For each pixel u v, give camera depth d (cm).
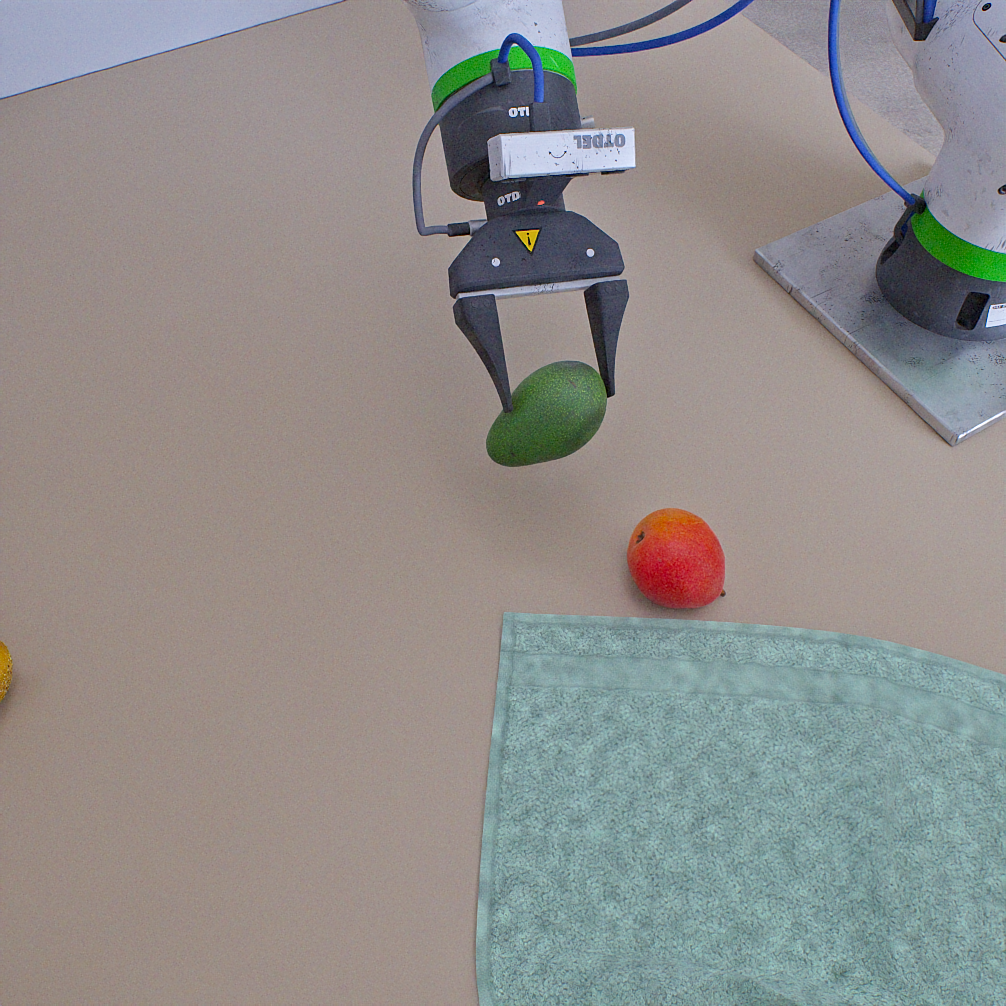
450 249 92.6
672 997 52.1
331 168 100.1
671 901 57.5
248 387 82.2
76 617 69.2
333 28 116.2
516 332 86.0
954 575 71.1
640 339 85.4
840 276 88.0
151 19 109.6
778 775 61.9
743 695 65.2
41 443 78.7
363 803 61.3
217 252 92.4
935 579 70.9
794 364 83.6
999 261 76.7
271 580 71.0
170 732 64.2
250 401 81.3
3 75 105.9
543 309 87.7
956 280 79.8
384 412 80.5
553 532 73.4
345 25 116.6
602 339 63.3
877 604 69.7
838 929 56.2
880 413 80.3
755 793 61.2
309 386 82.3
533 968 55.1
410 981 55.3
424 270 90.8
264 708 65.1
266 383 82.5
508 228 60.8
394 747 63.5
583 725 63.9
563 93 59.9
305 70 110.9
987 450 78.0
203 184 98.6
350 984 55.3
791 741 63.3
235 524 73.9
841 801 60.3
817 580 70.9
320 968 55.7
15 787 62.0
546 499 75.2
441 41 59.9
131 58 111.8
